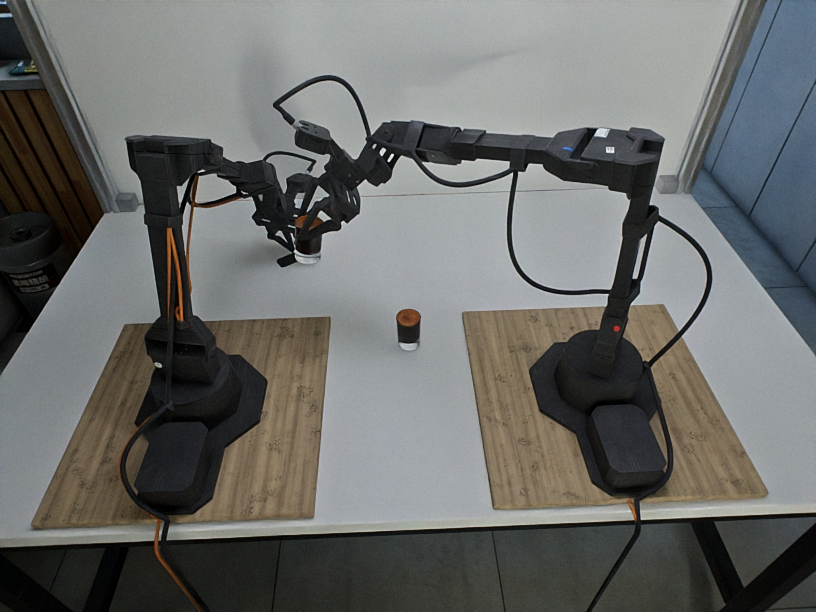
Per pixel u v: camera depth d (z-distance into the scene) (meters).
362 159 0.815
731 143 2.765
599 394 0.861
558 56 1.207
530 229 1.315
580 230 1.309
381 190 1.423
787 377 0.978
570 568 1.483
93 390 0.963
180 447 0.813
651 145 0.672
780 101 2.410
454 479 0.844
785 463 0.855
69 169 2.062
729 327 1.069
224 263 1.238
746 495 0.806
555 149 0.685
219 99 1.245
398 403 0.949
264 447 0.873
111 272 1.221
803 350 1.023
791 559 1.027
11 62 1.936
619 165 0.636
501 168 1.392
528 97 1.268
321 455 0.878
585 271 1.199
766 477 0.838
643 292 1.146
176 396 0.847
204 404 0.851
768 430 0.899
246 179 0.958
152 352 0.836
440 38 1.173
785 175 2.398
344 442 0.894
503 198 1.415
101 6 1.107
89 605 1.230
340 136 1.317
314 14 1.131
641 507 0.806
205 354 0.826
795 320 2.150
